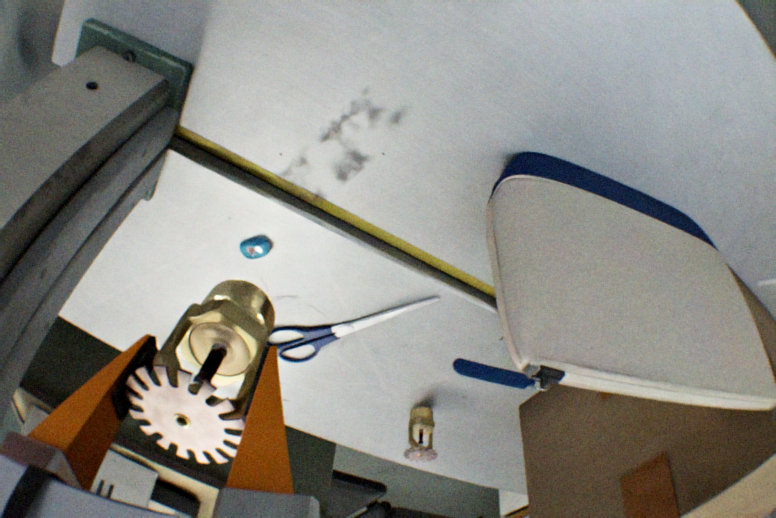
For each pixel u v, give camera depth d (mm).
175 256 383
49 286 179
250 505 75
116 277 407
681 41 239
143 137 249
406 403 492
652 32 240
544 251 222
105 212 227
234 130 306
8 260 145
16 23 903
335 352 445
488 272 370
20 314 152
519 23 250
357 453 2127
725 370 205
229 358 140
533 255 220
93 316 450
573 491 354
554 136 294
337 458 2180
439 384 467
